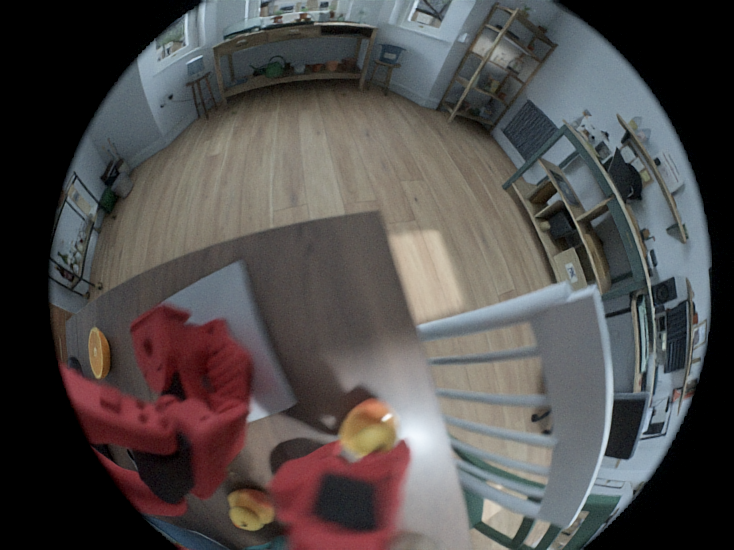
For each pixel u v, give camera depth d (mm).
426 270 1077
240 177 983
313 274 194
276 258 190
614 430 325
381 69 1497
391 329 197
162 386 65
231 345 132
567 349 124
